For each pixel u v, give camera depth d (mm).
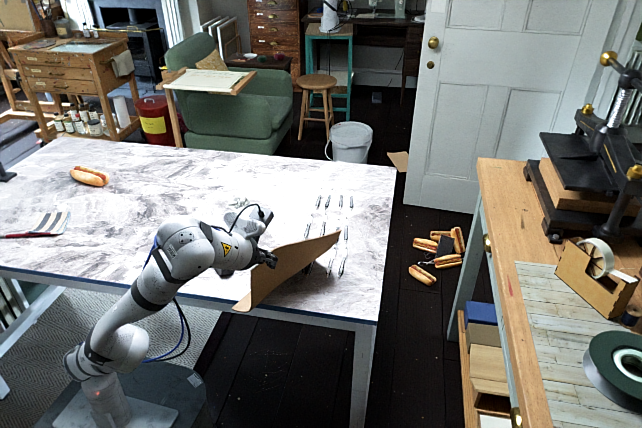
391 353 1987
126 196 1592
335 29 3682
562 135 1383
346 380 1875
